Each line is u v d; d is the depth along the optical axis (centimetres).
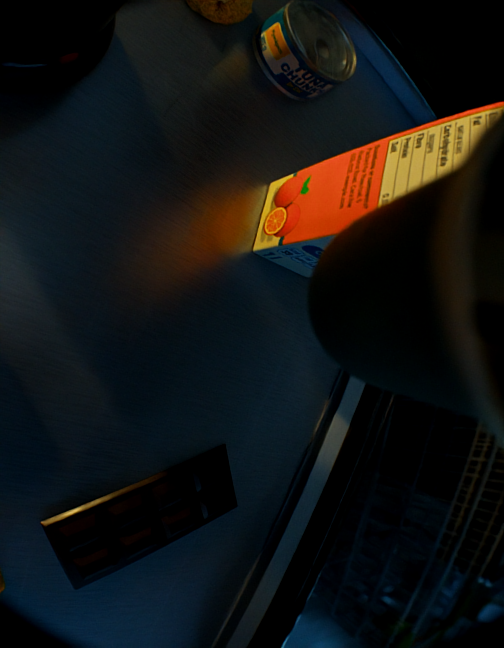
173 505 23.3
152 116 20.8
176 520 23.1
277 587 29.7
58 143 17.6
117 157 19.7
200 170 23.3
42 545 18.3
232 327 25.9
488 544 88.0
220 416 25.8
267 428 28.8
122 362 20.9
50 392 18.5
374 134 35.8
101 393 20.3
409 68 34.9
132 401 21.5
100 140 19.0
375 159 19.1
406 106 39.3
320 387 32.7
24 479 17.7
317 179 22.5
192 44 21.8
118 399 20.9
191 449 24.4
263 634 27.6
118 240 20.3
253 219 26.4
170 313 22.7
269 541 29.7
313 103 29.7
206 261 24.1
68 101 17.6
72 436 19.3
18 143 16.3
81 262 19.1
